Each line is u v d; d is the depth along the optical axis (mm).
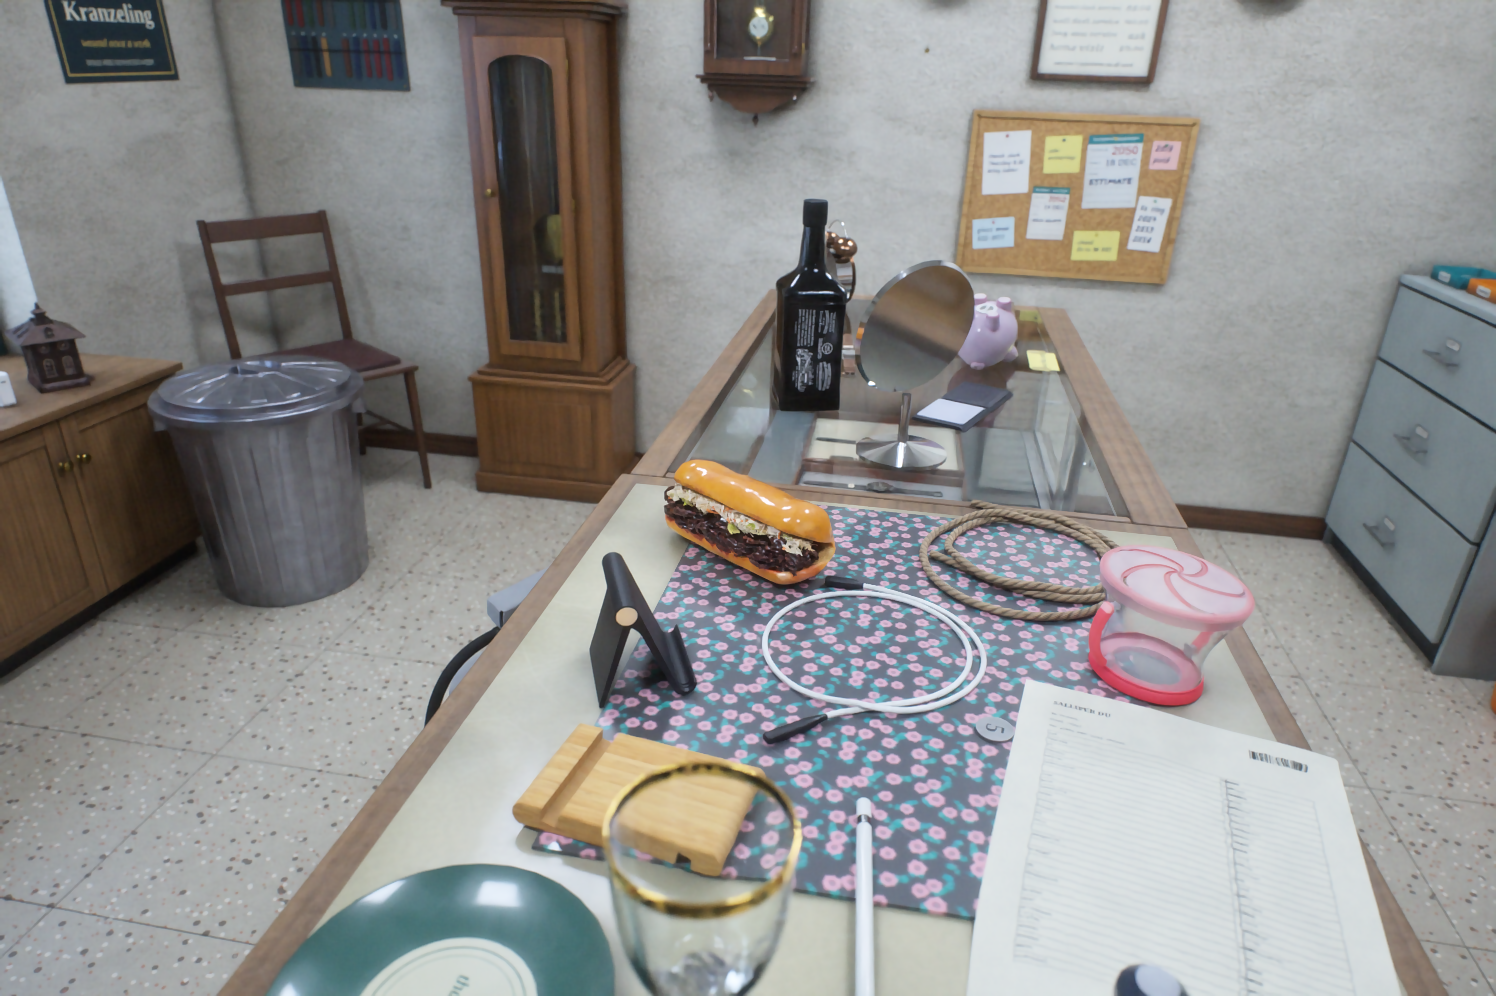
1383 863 1777
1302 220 2665
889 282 1003
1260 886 536
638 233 3010
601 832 539
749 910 308
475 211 2826
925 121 2728
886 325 1032
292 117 3050
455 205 3077
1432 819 1888
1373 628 2550
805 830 562
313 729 2036
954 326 1082
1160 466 3029
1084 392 1377
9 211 2356
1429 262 2653
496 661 718
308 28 2919
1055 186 2729
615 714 656
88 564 2301
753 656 726
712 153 2869
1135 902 519
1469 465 2262
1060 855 549
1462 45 2433
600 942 471
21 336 2216
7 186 2341
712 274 3024
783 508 803
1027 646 751
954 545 908
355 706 2112
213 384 2293
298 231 3040
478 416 3075
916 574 853
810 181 2853
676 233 2989
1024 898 520
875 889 523
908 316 1040
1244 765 632
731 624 767
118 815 1791
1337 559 2916
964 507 1001
